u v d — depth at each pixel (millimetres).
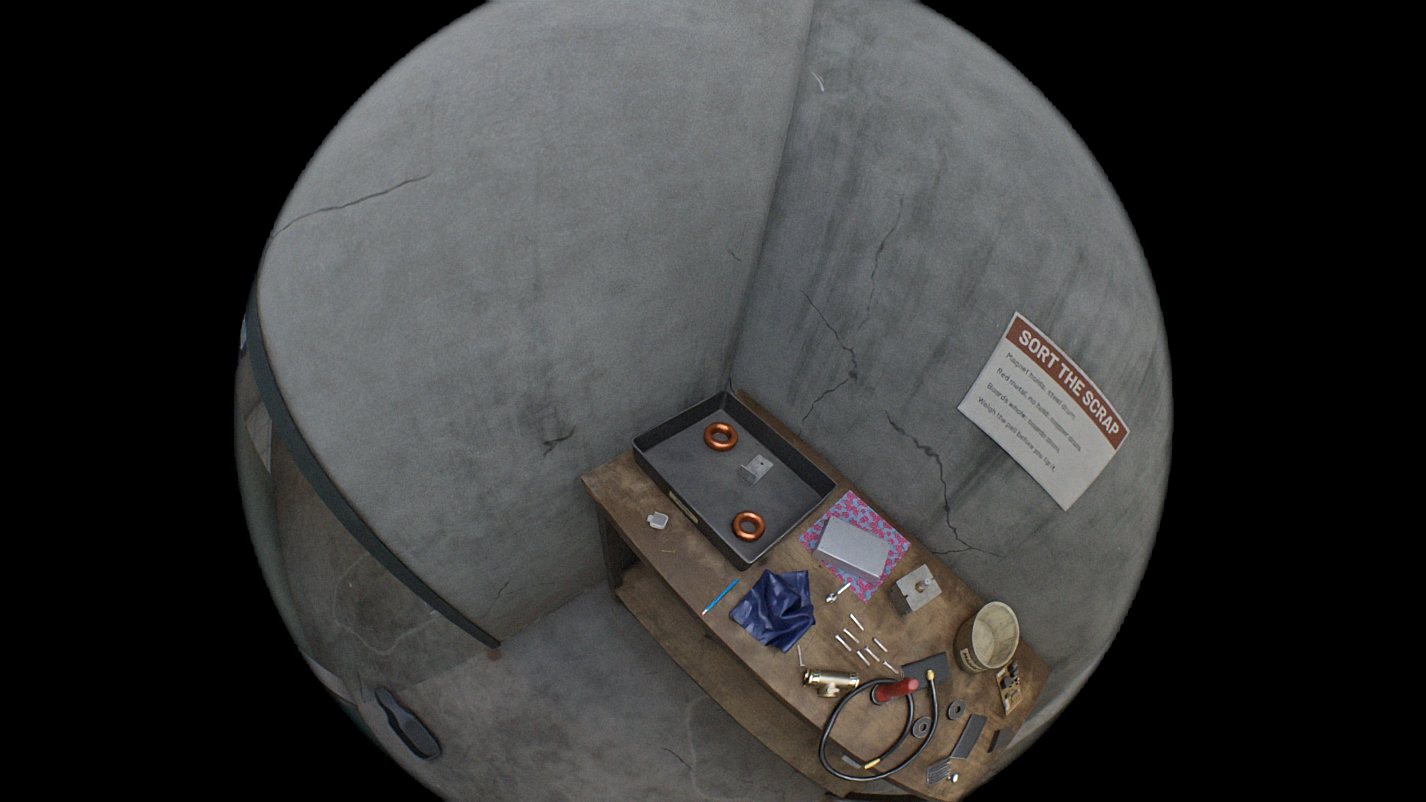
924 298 674
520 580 1121
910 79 447
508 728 1046
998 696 583
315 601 1044
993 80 308
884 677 661
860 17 400
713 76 510
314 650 802
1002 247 507
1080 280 403
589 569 1409
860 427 925
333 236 292
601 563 1447
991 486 700
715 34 437
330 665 821
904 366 771
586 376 808
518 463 820
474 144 370
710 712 1249
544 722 1108
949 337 667
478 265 500
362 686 872
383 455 548
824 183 713
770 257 909
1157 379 281
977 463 713
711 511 901
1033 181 391
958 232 561
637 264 711
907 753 518
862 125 582
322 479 444
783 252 875
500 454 765
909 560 865
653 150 562
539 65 337
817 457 1053
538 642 1341
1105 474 456
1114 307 355
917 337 721
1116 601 393
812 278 851
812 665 681
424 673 1092
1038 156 350
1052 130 275
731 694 1176
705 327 977
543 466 885
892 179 604
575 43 337
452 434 646
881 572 797
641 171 579
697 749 1130
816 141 672
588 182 533
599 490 901
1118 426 408
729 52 483
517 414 737
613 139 504
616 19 332
